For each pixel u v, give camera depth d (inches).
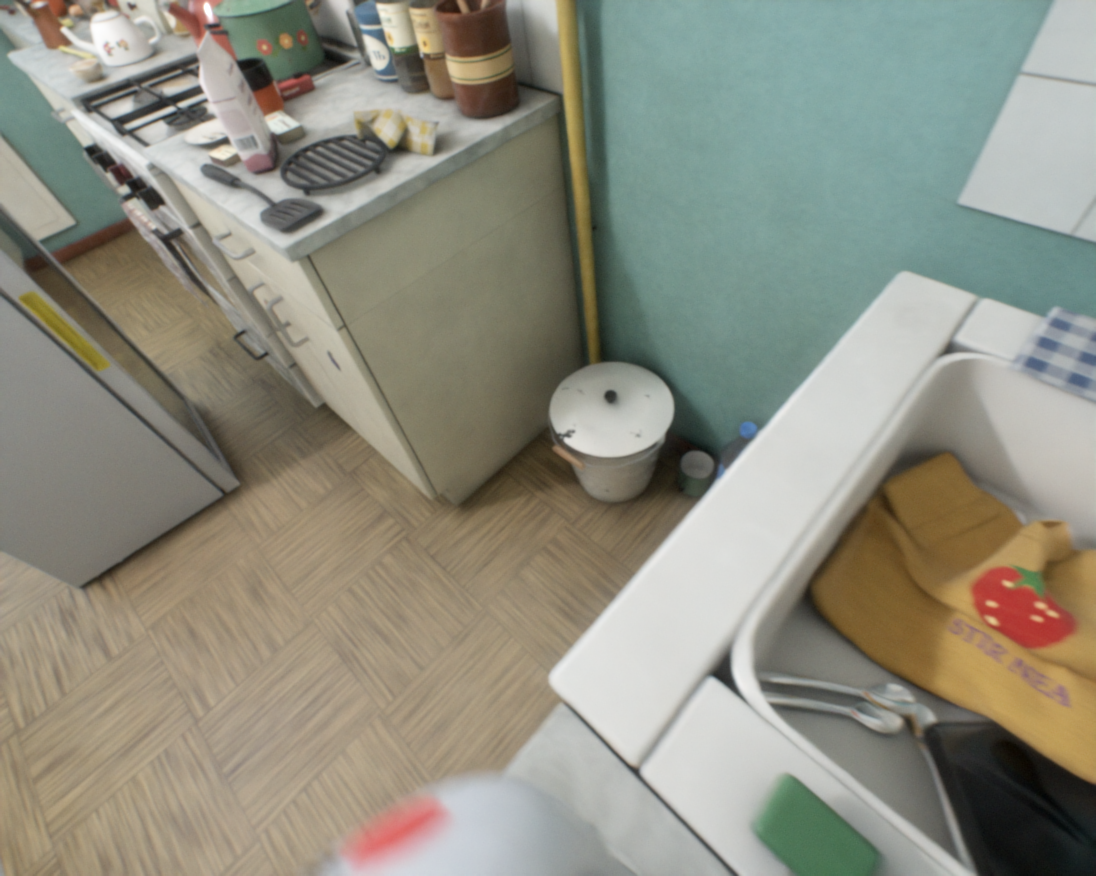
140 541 58.75
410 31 40.86
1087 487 21.71
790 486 18.83
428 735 45.67
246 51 47.35
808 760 13.97
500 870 3.30
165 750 47.01
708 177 36.78
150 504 57.22
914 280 24.58
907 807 18.00
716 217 38.34
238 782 44.94
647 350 53.63
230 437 68.74
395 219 36.67
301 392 67.03
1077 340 21.30
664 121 36.44
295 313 43.75
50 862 42.83
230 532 60.02
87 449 50.26
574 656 16.12
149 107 49.53
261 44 46.78
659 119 36.61
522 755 14.74
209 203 38.05
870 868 11.49
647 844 13.31
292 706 48.18
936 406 23.45
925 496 23.92
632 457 49.14
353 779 44.25
